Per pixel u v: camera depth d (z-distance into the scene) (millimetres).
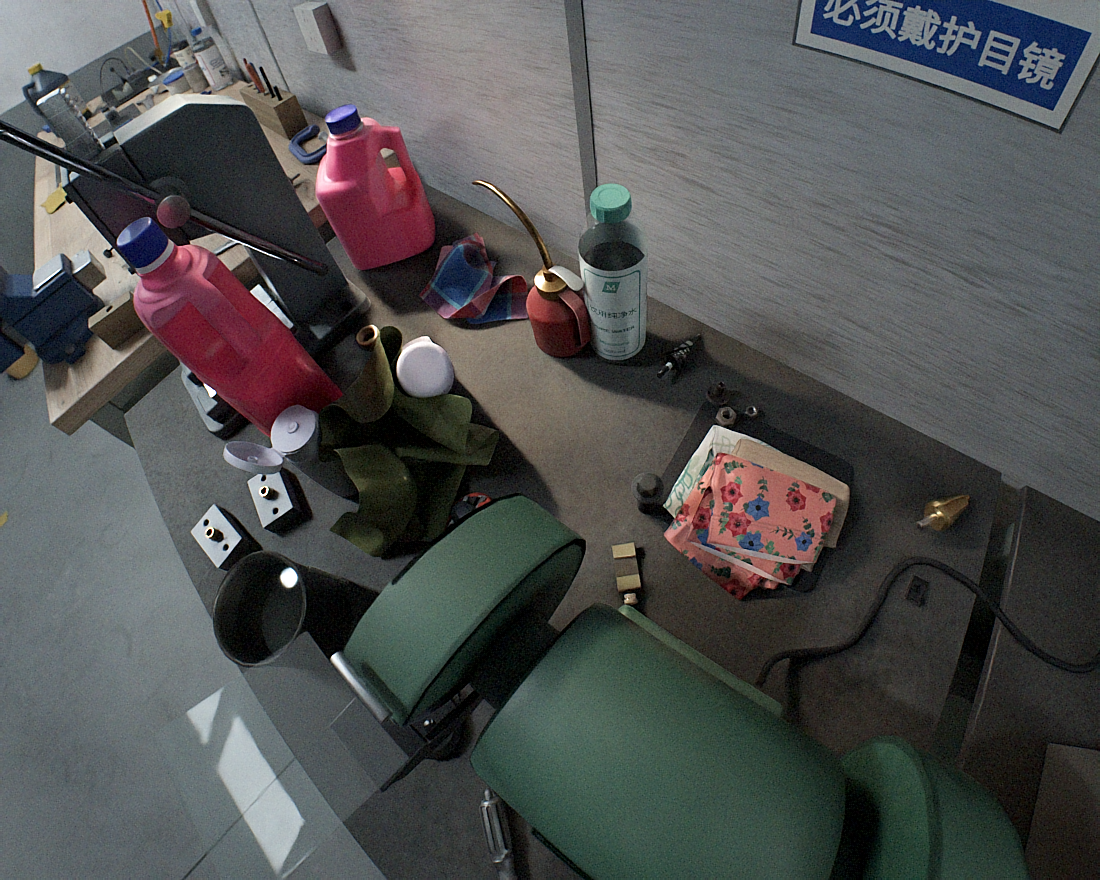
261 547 405
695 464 437
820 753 172
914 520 377
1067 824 168
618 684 191
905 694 279
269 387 383
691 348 533
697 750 165
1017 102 252
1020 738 235
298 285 561
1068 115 233
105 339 559
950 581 332
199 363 345
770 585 354
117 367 555
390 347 471
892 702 277
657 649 220
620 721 175
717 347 540
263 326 385
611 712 178
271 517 409
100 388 539
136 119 374
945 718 454
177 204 363
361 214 603
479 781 270
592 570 388
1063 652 267
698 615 352
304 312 583
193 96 408
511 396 519
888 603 332
